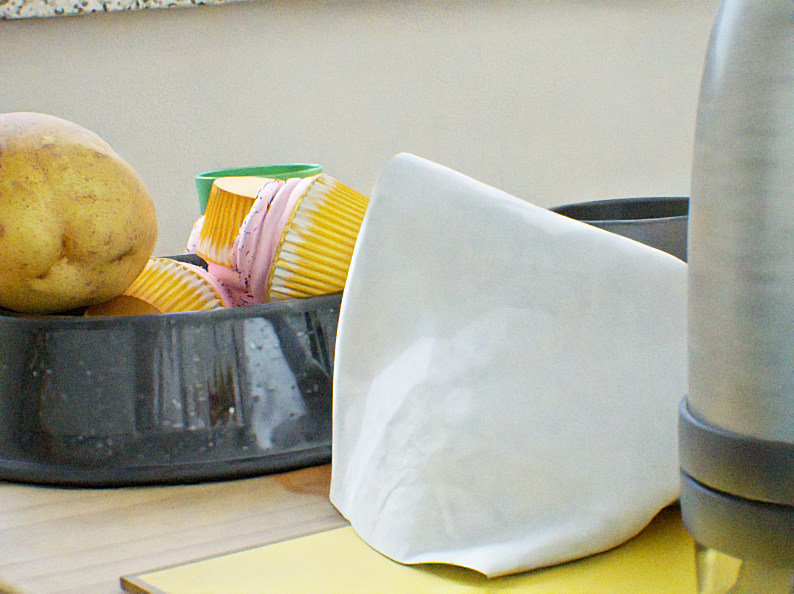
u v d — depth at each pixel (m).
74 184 0.702
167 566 0.537
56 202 0.700
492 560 0.504
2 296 0.717
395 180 0.589
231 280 0.777
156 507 0.619
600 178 1.900
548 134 1.857
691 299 0.435
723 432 0.418
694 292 0.432
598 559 0.516
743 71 0.410
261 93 1.669
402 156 0.594
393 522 0.537
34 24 1.539
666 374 0.539
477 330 0.555
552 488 0.526
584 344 0.545
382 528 0.541
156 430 0.663
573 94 1.871
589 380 0.540
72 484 0.652
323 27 1.699
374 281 0.587
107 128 1.586
